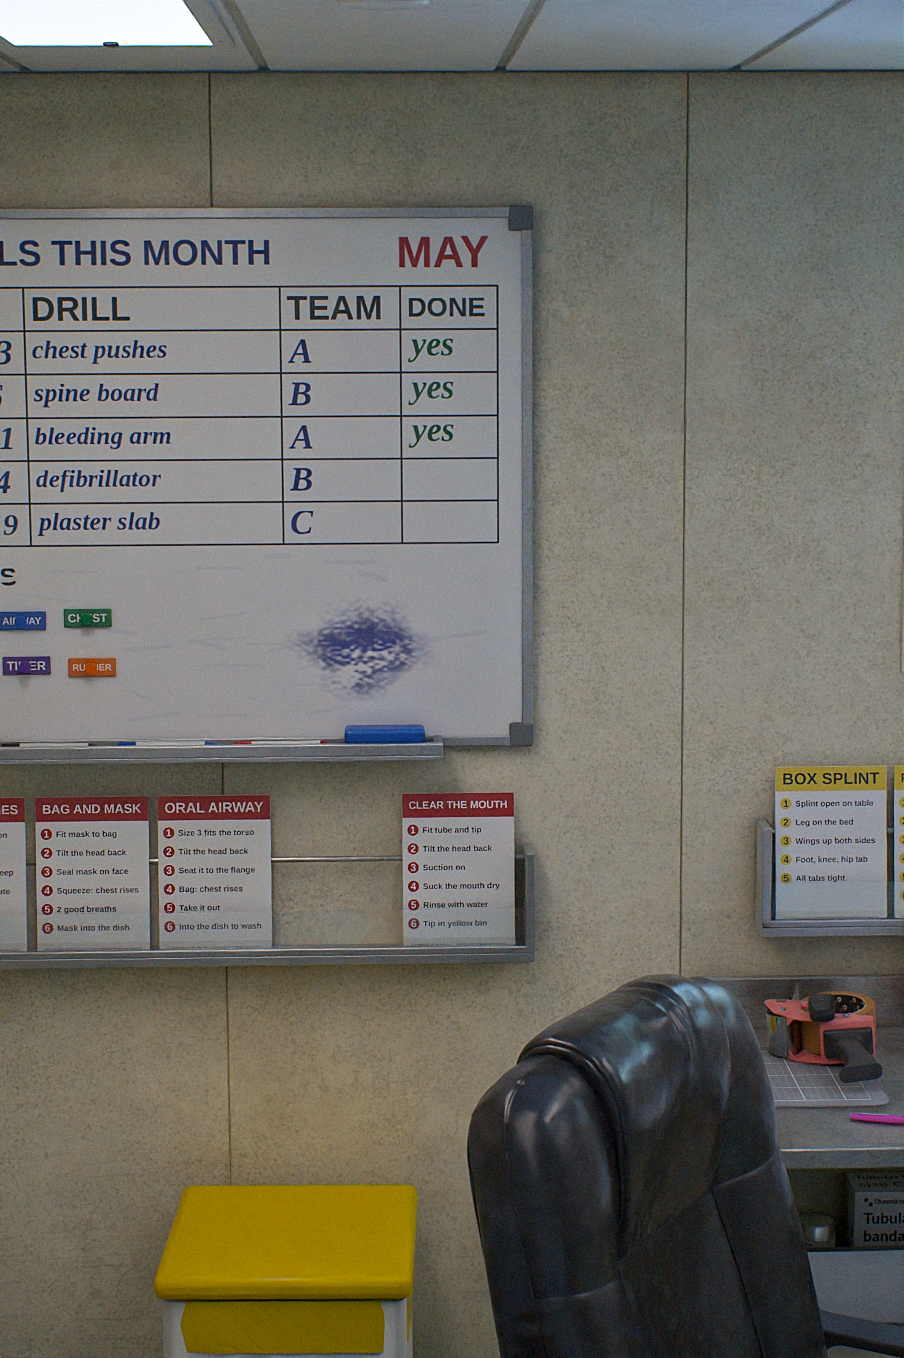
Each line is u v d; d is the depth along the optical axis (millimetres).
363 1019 3403
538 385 3283
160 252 3226
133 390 3251
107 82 3208
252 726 3322
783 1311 2556
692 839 3381
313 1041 3406
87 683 3306
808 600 3337
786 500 3316
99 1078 3404
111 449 3262
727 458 3305
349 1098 3419
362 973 3394
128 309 3236
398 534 3290
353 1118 3424
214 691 3313
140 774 3343
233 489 3275
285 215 3220
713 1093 2476
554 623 3331
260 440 3266
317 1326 3089
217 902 3332
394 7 2077
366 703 3322
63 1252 3439
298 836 3363
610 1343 2245
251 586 3294
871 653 3350
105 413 3255
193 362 3248
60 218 3212
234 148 3225
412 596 3303
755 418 3299
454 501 3286
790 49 2955
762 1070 2597
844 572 3333
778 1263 2563
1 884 3323
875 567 3333
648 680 3346
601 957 3401
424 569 3298
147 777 3344
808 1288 2593
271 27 2679
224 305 3239
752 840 3383
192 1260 3127
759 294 3275
